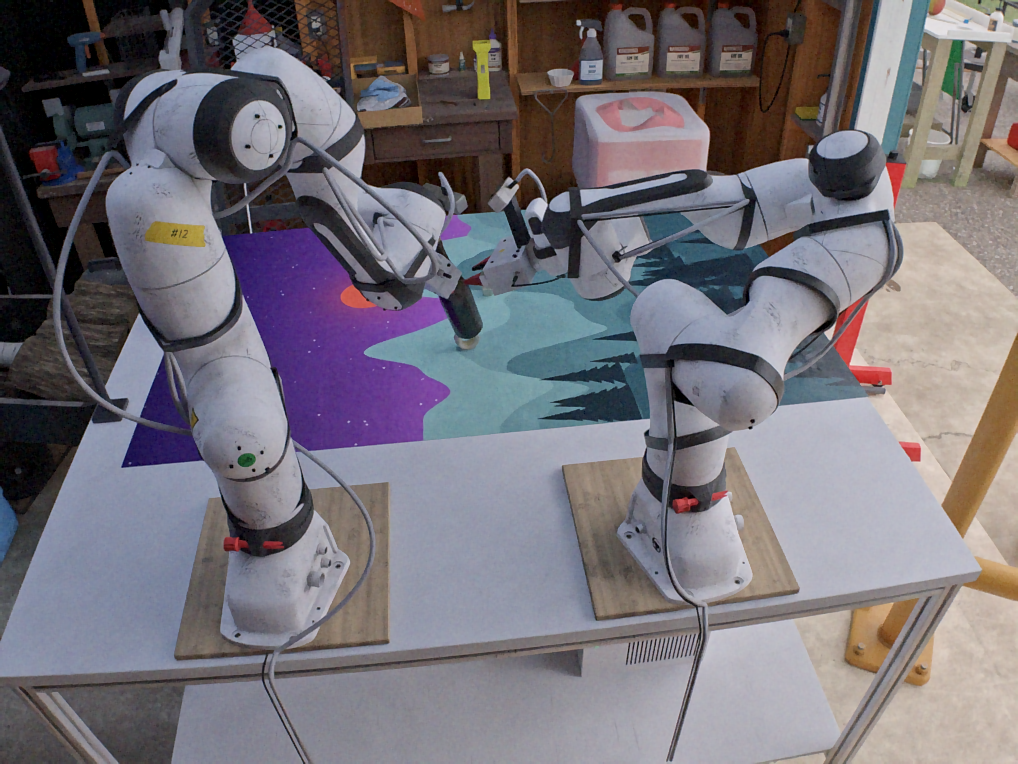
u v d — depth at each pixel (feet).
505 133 9.215
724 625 3.695
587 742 5.345
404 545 3.917
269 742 5.366
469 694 5.663
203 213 2.546
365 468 4.348
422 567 3.807
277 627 3.410
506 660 5.881
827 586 3.642
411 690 5.695
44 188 8.923
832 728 5.330
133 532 3.998
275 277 5.988
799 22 8.740
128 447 4.513
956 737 5.926
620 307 5.539
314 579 3.479
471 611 3.602
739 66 9.750
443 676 5.783
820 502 4.063
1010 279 11.464
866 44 7.533
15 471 7.999
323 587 3.632
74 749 3.860
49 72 9.079
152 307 2.599
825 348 3.488
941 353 9.995
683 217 6.605
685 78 9.827
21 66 8.835
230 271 2.724
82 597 3.666
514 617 3.571
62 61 9.529
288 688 5.708
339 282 5.898
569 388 4.849
